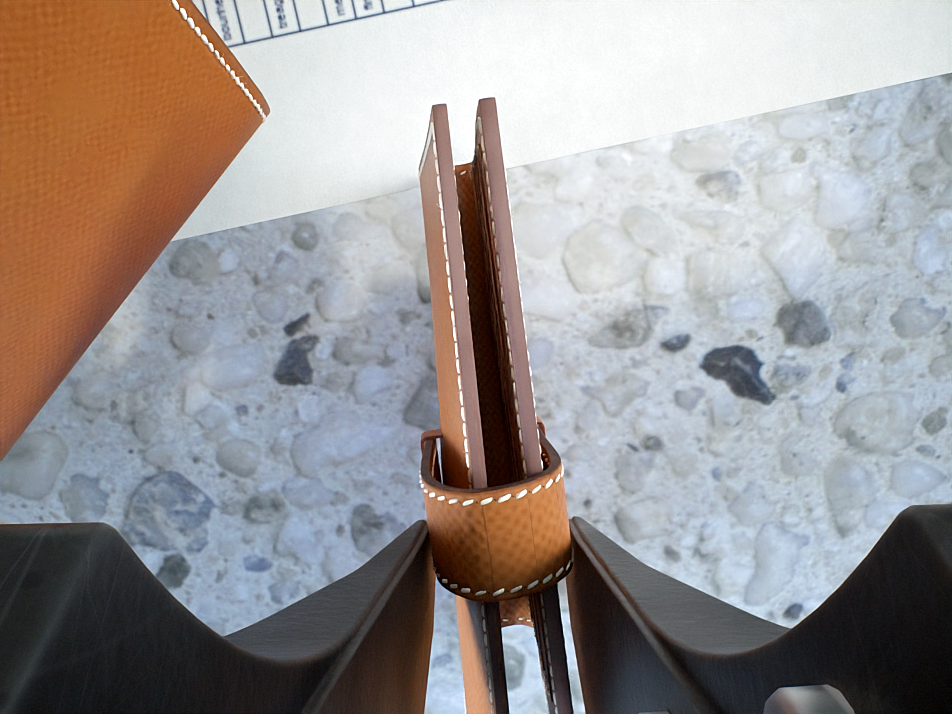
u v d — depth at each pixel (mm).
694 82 204
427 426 215
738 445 218
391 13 200
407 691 109
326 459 216
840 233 210
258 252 207
